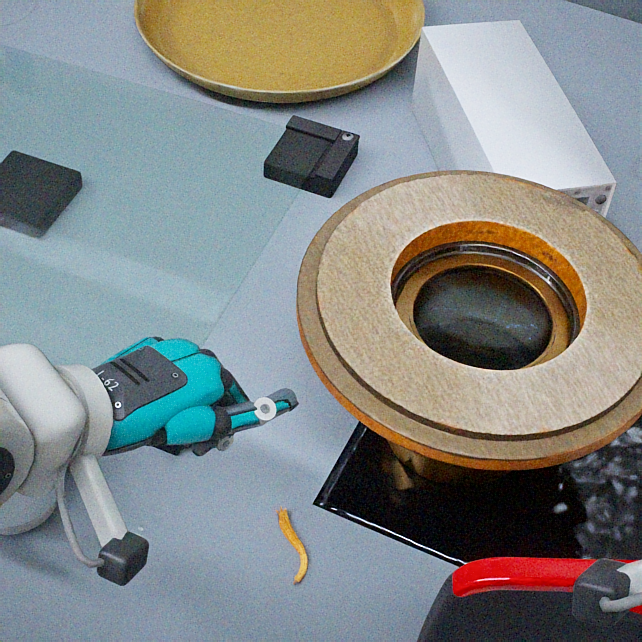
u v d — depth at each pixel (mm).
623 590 301
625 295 597
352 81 850
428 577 617
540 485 660
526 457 534
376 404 550
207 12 941
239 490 647
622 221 811
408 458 657
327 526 635
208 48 907
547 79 789
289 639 588
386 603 605
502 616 466
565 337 604
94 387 459
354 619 598
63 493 431
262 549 623
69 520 422
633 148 867
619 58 945
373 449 671
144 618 591
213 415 495
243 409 506
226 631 589
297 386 698
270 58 902
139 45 916
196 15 937
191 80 859
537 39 954
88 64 897
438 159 831
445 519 642
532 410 544
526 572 445
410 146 851
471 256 639
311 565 618
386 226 620
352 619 598
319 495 648
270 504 642
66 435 432
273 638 588
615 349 572
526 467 539
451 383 552
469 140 758
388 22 945
